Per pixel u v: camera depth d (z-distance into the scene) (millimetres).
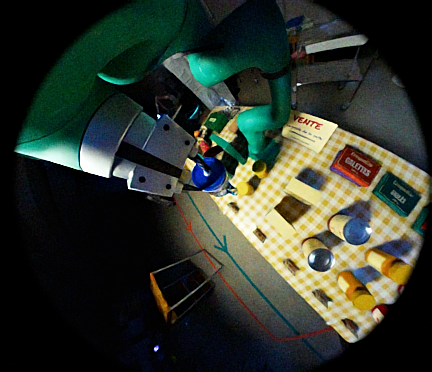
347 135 222
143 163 59
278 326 550
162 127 69
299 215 322
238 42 59
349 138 218
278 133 422
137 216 5121
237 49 68
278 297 697
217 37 59
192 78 916
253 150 416
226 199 559
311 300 196
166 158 81
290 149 379
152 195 1912
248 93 1482
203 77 117
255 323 706
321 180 287
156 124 64
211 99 1283
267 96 1218
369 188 167
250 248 1064
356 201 194
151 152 68
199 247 1603
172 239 2272
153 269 3279
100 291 2800
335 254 204
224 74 111
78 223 2791
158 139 70
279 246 343
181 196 2230
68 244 1781
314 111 783
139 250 5841
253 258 1010
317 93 739
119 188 5260
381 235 117
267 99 1214
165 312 457
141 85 2893
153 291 653
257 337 603
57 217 1339
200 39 64
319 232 261
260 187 449
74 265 1356
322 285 195
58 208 1414
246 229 453
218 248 1351
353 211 196
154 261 3190
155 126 64
